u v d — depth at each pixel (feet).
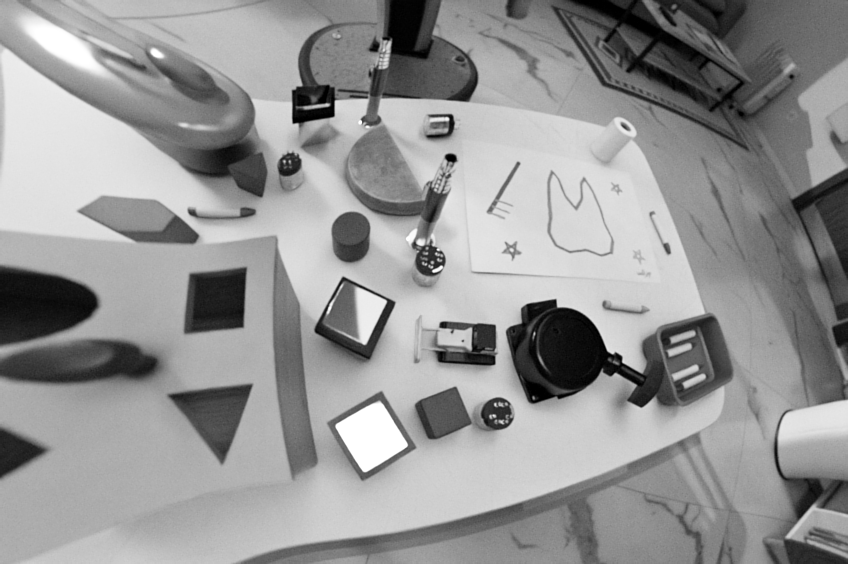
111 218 0.769
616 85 5.520
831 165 6.975
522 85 4.414
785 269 6.237
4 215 0.805
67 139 0.892
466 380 1.224
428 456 1.094
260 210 1.055
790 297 5.971
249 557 0.758
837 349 6.840
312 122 1.091
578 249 1.603
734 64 6.011
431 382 1.172
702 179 5.616
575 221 1.650
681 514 3.382
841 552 3.286
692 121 6.474
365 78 2.383
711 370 1.737
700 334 1.775
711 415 1.666
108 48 0.795
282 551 1.869
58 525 0.434
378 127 1.269
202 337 0.546
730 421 4.098
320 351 1.044
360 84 2.344
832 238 7.286
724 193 5.859
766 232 6.287
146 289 0.527
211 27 2.790
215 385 0.535
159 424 0.482
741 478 3.936
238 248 0.625
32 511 0.433
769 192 7.314
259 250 0.649
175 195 0.932
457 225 1.388
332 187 1.210
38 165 0.855
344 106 1.329
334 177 1.224
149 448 0.471
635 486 3.255
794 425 4.270
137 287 0.524
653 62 5.725
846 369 6.770
